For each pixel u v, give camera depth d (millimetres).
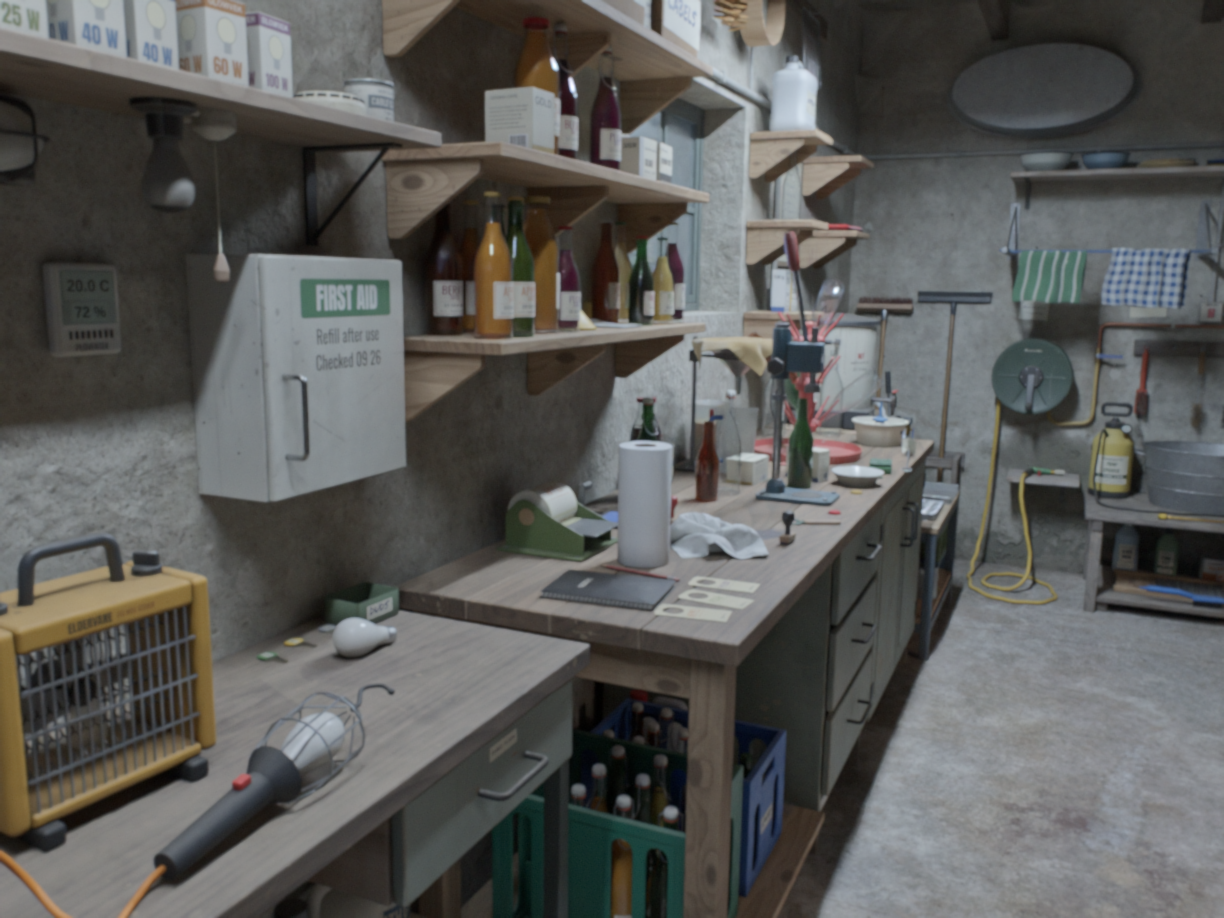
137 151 1283
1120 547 4800
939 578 4366
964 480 5198
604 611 1716
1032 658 3877
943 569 4506
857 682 2739
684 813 2222
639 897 1810
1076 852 2550
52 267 1170
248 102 1182
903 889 2384
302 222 1564
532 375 2236
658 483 1955
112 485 1291
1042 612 4428
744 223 3579
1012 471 5017
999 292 4993
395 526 1849
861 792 2836
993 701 3471
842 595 2439
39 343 1184
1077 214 4798
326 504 1671
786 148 3501
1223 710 3422
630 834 1797
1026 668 3775
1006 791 2853
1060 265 4503
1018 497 5101
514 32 2060
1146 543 4888
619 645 1656
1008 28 4709
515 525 2096
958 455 5105
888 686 3588
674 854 1766
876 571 2898
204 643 1124
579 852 1850
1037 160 4612
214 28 1204
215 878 941
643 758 2100
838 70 4663
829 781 2490
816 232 4239
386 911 1616
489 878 2286
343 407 1477
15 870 860
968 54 4890
